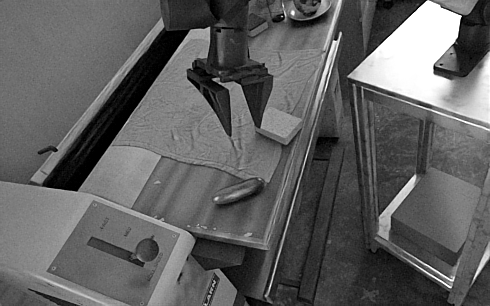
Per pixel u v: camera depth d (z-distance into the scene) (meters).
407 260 1.255
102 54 1.113
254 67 0.540
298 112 0.746
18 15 0.875
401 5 2.511
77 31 1.027
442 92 0.715
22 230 0.620
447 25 0.843
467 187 1.241
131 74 0.934
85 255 0.571
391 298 1.317
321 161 1.827
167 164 0.763
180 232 0.620
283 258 0.874
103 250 0.581
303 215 1.654
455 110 0.676
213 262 0.621
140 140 0.789
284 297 1.436
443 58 0.762
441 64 0.755
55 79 0.974
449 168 1.587
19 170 0.899
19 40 0.880
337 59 1.317
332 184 1.521
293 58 0.875
